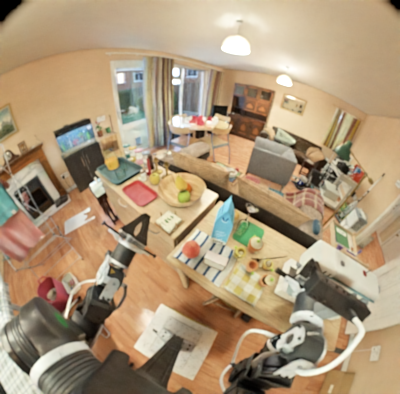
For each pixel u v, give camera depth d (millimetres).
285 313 456
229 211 529
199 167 1058
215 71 2917
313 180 2593
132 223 325
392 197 911
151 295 1065
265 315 457
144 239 347
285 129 3588
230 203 553
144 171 881
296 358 94
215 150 3215
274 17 423
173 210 764
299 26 419
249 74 3033
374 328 422
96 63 1053
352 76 748
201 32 960
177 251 641
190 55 2051
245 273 590
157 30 833
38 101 714
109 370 72
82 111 1396
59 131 1106
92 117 1603
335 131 2561
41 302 83
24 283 688
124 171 990
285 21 427
